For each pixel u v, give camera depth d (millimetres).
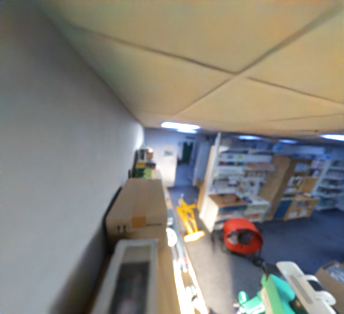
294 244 2356
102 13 134
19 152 115
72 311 208
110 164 394
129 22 142
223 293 1502
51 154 153
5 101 103
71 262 201
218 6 116
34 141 130
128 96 452
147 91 375
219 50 174
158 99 451
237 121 789
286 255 2104
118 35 164
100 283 296
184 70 236
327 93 275
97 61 233
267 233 2577
